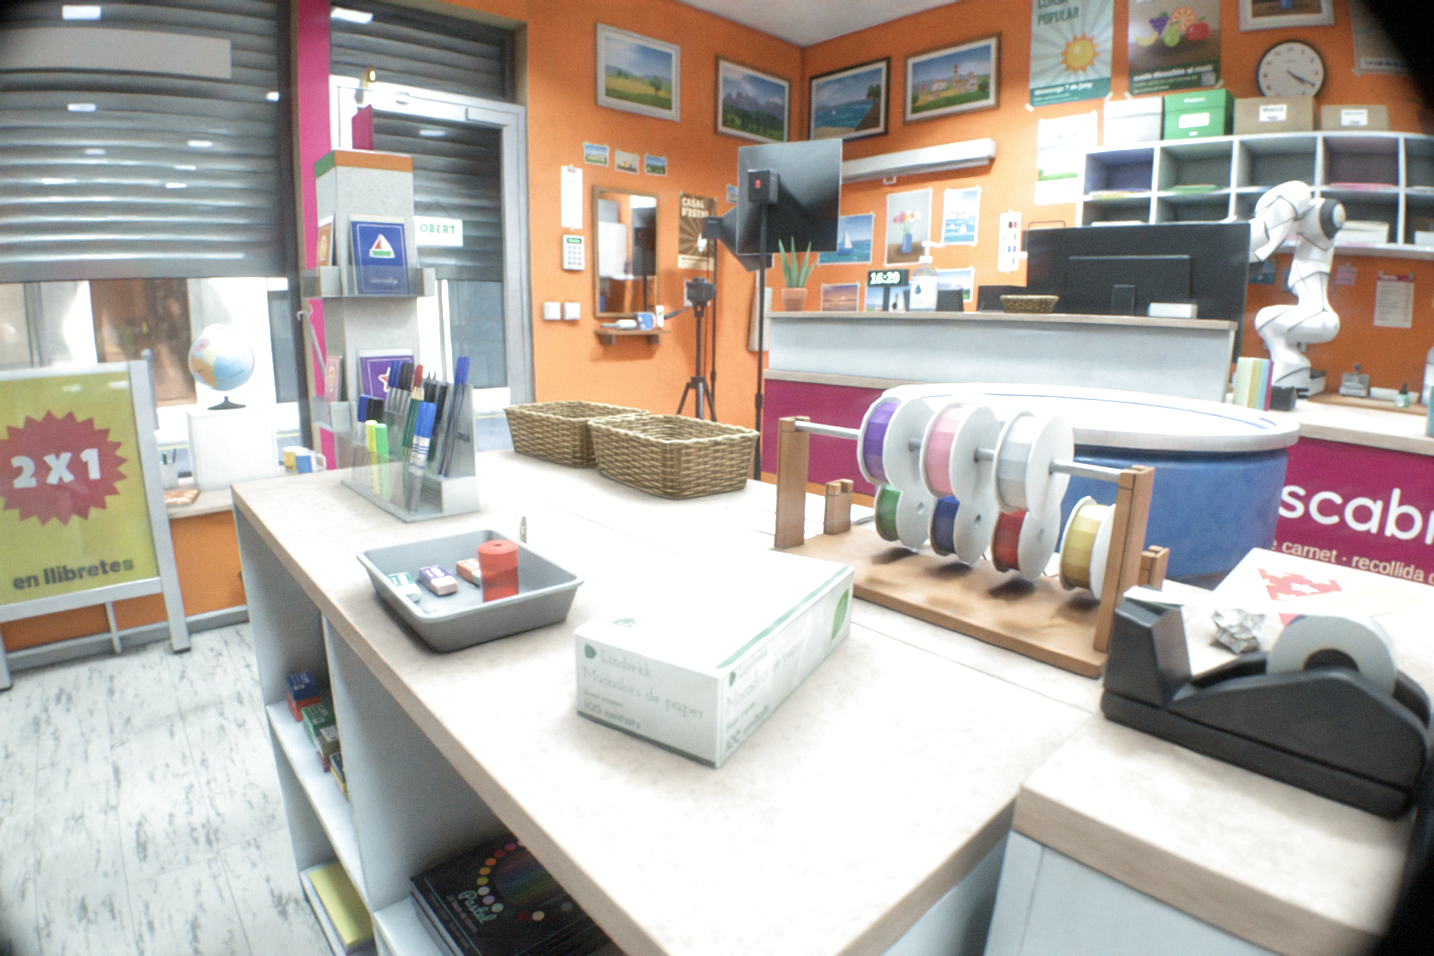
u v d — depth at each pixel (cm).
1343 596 54.9
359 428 113.5
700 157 418.2
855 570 73.3
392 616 64.2
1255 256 182.9
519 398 373.1
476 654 57.3
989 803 39.4
